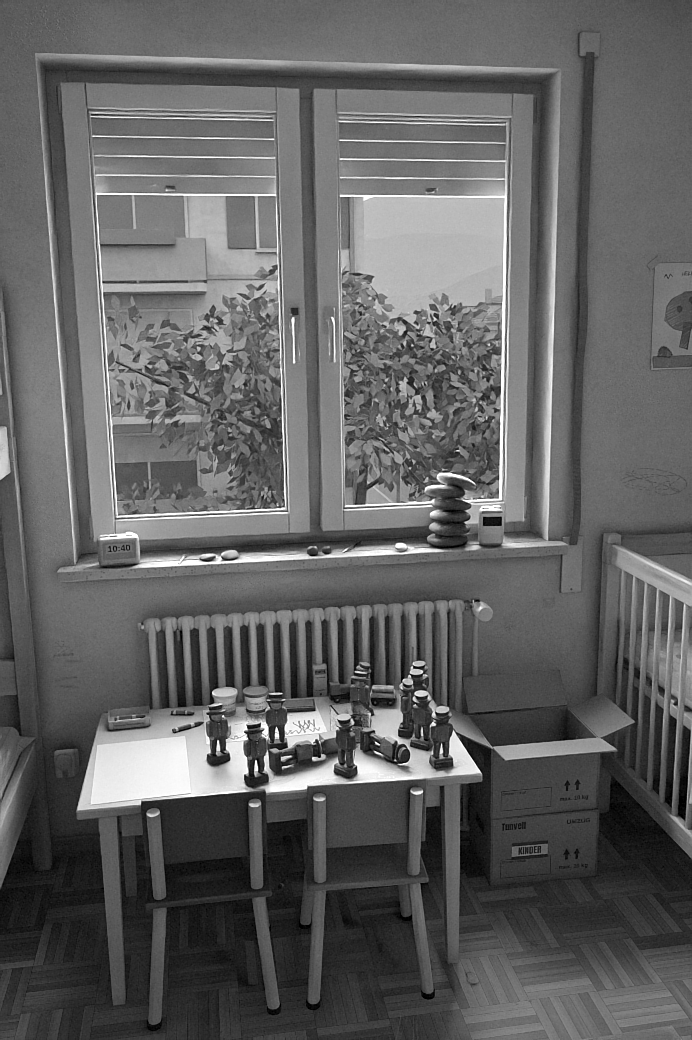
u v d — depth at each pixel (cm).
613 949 221.7
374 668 266.5
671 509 275.1
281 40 232.6
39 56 227.1
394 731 227.3
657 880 249.2
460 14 238.3
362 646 257.9
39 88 228.4
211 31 229.6
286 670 254.7
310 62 235.7
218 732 210.5
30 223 231.5
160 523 259.7
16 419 240.2
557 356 260.3
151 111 239.4
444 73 247.7
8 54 223.4
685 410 269.7
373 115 248.5
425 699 214.9
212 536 262.9
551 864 248.7
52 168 242.7
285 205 248.4
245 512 264.0
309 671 266.7
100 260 245.3
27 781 238.4
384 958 219.8
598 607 277.5
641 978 211.6
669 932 227.6
